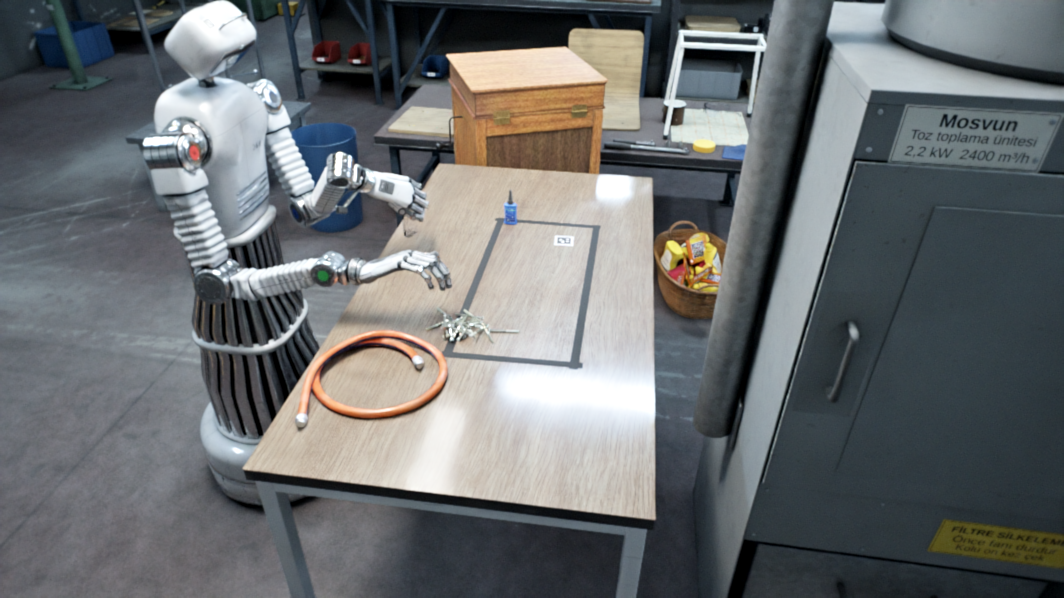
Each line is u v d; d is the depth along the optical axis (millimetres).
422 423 1389
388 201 1823
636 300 1767
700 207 4047
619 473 1286
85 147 4696
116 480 2296
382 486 1255
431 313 1708
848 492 1339
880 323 1123
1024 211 987
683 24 5255
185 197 1567
